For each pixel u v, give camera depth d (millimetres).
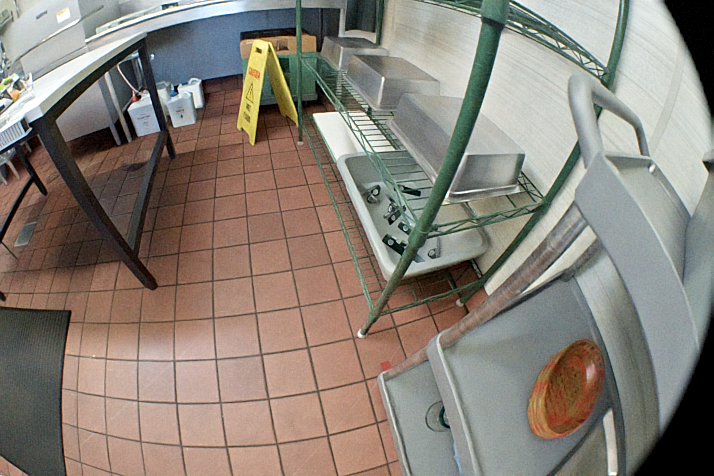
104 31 1056
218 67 2112
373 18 1147
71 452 435
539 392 229
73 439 479
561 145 418
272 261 1073
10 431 342
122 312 890
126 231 1176
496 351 345
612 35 151
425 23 808
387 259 685
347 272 1036
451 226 865
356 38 1076
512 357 331
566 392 228
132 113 1654
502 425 252
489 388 304
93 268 1021
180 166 1510
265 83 1712
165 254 1091
